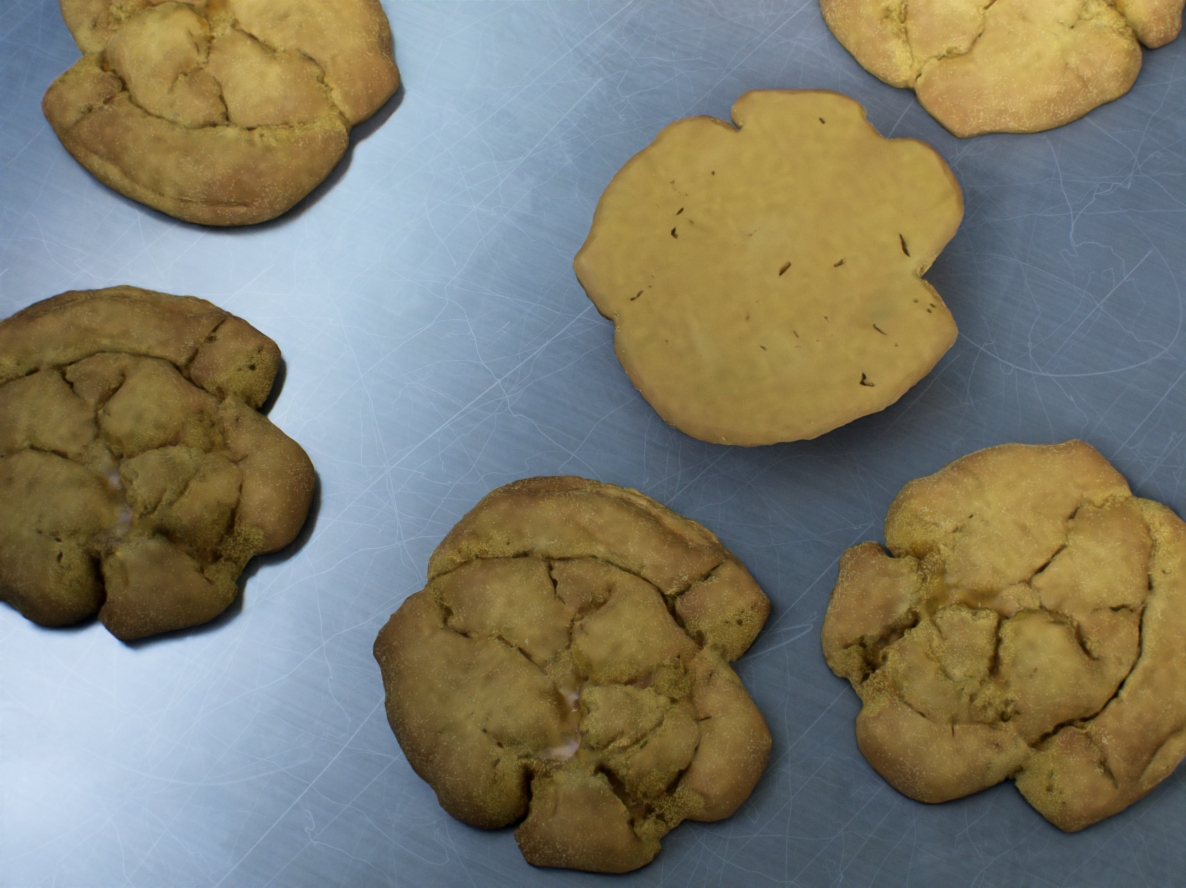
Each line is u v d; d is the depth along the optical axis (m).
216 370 0.612
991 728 0.565
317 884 0.572
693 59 0.656
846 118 0.616
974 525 0.580
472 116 0.653
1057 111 0.634
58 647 0.599
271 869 0.574
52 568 0.589
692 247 0.605
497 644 0.574
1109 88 0.637
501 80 0.657
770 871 0.568
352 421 0.619
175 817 0.580
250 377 0.613
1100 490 0.585
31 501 0.594
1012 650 0.561
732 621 0.580
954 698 0.562
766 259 0.603
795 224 0.606
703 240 0.605
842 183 0.610
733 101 0.651
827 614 0.586
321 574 0.603
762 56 0.656
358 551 0.605
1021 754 0.563
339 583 0.602
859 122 0.616
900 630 0.576
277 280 0.636
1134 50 0.636
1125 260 0.626
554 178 0.644
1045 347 0.618
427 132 0.651
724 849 0.571
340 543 0.606
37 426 0.602
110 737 0.589
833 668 0.583
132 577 0.589
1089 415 0.610
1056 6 0.635
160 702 0.592
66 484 0.594
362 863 0.573
